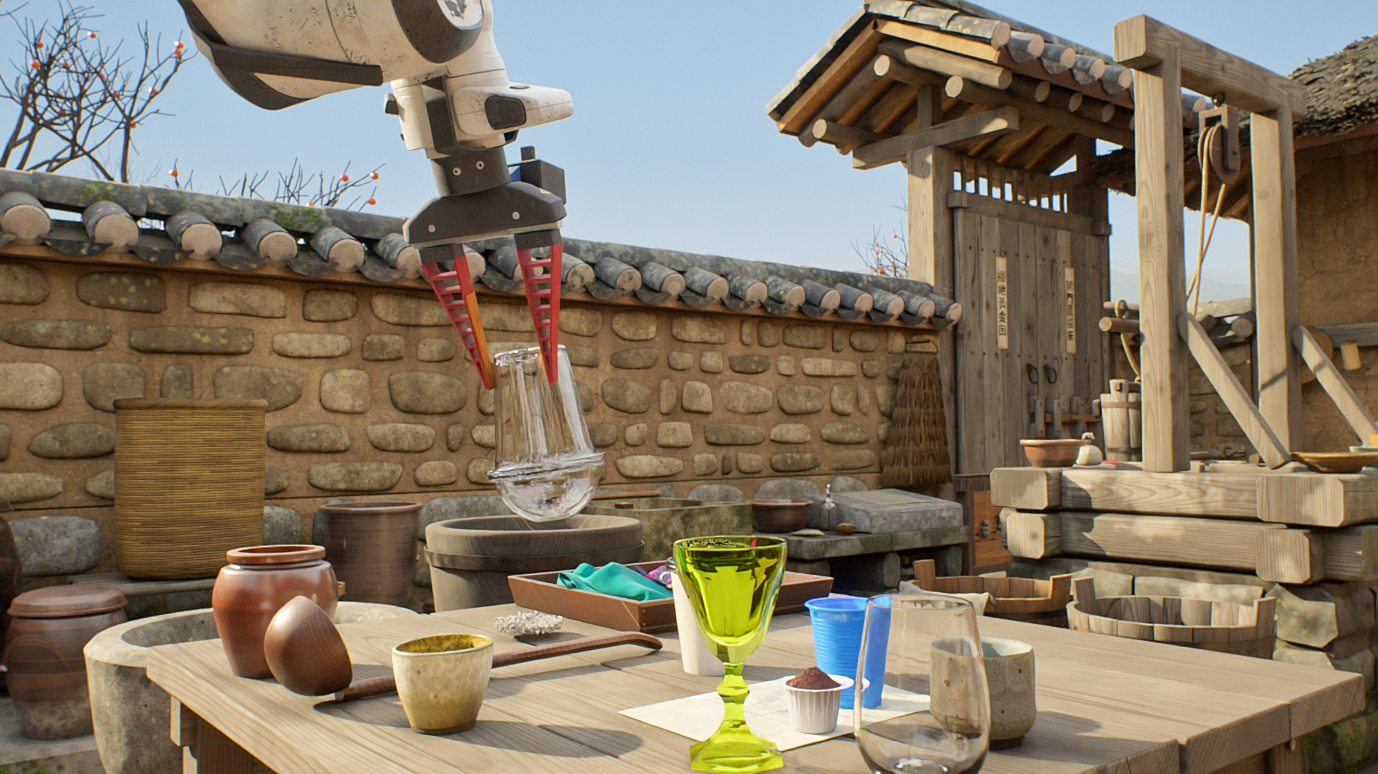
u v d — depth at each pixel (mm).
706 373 4936
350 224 3978
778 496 5143
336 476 3845
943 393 6005
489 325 4250
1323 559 2599
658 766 767
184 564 3073
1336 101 5972
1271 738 908
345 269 3818
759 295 4999
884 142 6368
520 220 845
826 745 814
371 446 3948
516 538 1709
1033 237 6531
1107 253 7097
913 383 5630
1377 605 2704
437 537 1778
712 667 1046
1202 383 7101
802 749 805
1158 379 2953
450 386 4132
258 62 721
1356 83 6025
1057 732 842
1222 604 2584
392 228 4073
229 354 3653
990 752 791
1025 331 6446
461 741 832
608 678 1043
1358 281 6401
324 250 3789
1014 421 6349
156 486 3046
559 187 930
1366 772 2622
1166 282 2941
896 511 4662
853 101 6244
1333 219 6514
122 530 3073
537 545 1713
